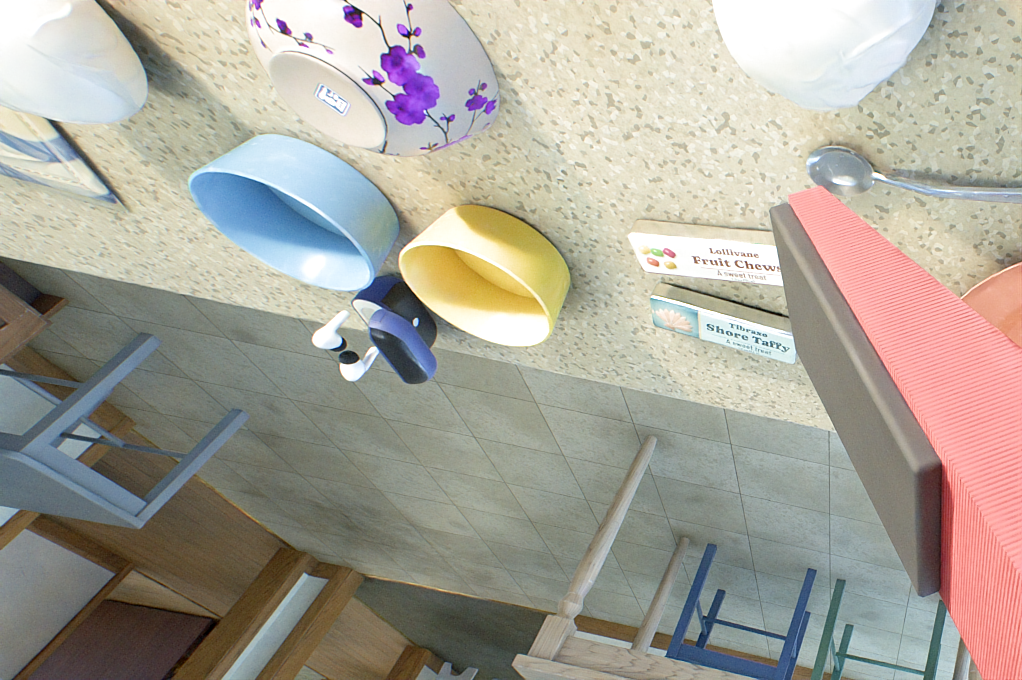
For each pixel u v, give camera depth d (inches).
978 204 16.20
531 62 16.10
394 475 128.11
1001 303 17.49
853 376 2.47
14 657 182.18
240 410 120.09
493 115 17.18
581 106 16.62
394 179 19.69
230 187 20.00
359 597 187.24
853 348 2.42
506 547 143.52
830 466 96.85
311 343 100.90
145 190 22.32
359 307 22.15
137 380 119.16
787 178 16.78
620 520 94.52
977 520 2.03
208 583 200.36
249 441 128.71
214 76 18.54
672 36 14.89
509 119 17.36
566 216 19.26
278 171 18.57
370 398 109.14
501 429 108.24
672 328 20.71
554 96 16.60
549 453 110.83
